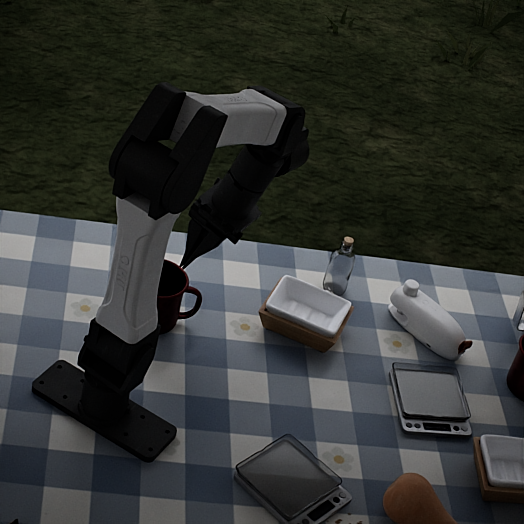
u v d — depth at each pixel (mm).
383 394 1592
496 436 1497
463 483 1485
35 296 1602
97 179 3195
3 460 1354
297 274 1770
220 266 1745
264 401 1532
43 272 1647
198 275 1717
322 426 1517
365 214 3336
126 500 1347
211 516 1356
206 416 1487
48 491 1332
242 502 1383
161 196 1215
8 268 1638
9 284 1610
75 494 1338
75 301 1612
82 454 1390
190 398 1508
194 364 1561
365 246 3207
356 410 1555
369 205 3378
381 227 3299
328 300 1670
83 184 3162
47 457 1374
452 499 1458
